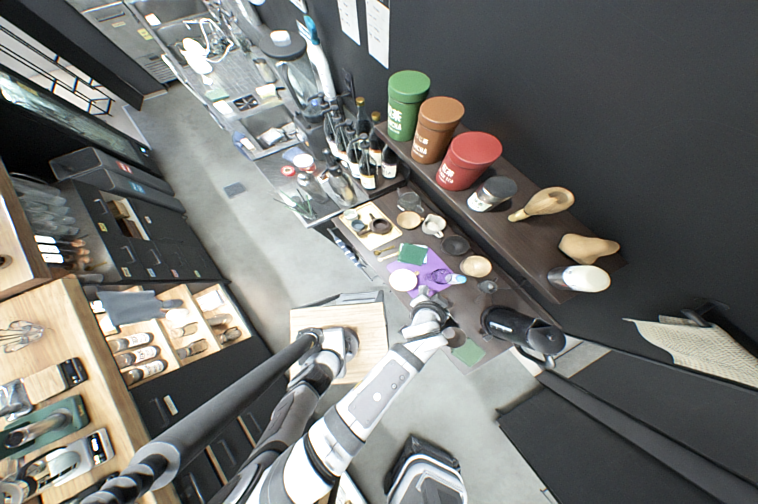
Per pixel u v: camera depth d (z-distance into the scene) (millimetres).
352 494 1192
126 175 1472
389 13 421
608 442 941
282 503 150
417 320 304
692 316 310
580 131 303
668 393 950
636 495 757
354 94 759
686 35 191
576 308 582
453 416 1383
